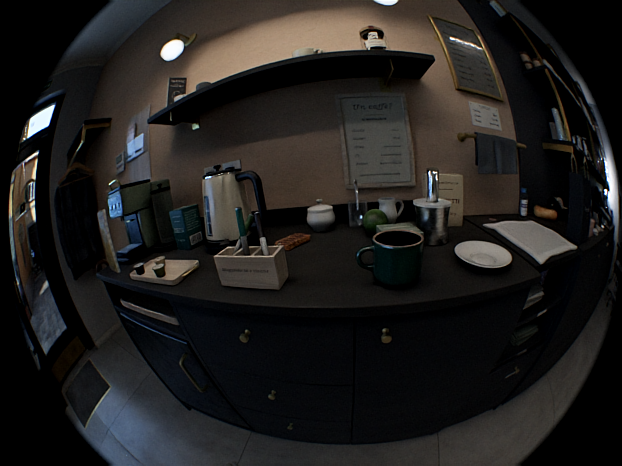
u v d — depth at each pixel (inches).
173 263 19.93
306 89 25.72
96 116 31.93
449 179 21.27
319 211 25.30
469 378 13.74
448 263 14.60
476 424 17.19
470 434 15.56
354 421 17.90
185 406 28.42
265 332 14.64
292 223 31.16
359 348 13.77
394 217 24.70
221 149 30.15
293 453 22.36
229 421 24.98
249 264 14.26
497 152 20.28
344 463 19.30
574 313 8.65
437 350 12.99
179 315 16.32
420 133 25.09
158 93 28.21
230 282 15.14
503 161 20.07
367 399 15.89
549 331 11.94
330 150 27.97
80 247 32.56
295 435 22.02
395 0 13.64
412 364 13.70
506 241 15.90
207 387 20.16
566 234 11.59
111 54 22.27
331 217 25.82
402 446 20.36
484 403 16.39
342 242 22.08
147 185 24.45
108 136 33.09
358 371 14.60
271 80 22.68
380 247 12.46
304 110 26.75
